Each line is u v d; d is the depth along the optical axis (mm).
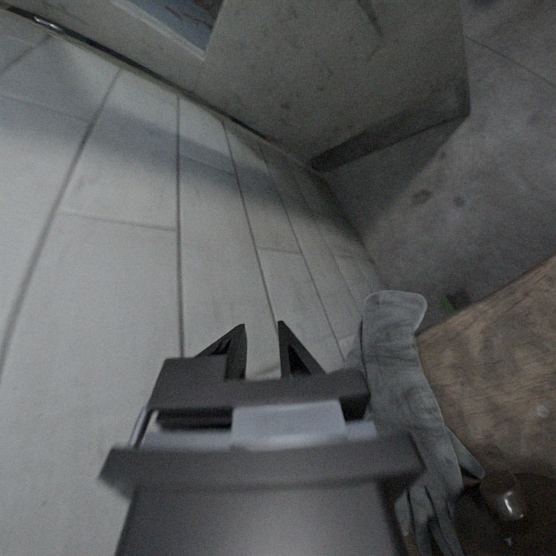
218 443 60
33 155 339
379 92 828
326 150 1311
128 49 700
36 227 287
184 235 461
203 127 825
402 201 1108
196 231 490
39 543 146
